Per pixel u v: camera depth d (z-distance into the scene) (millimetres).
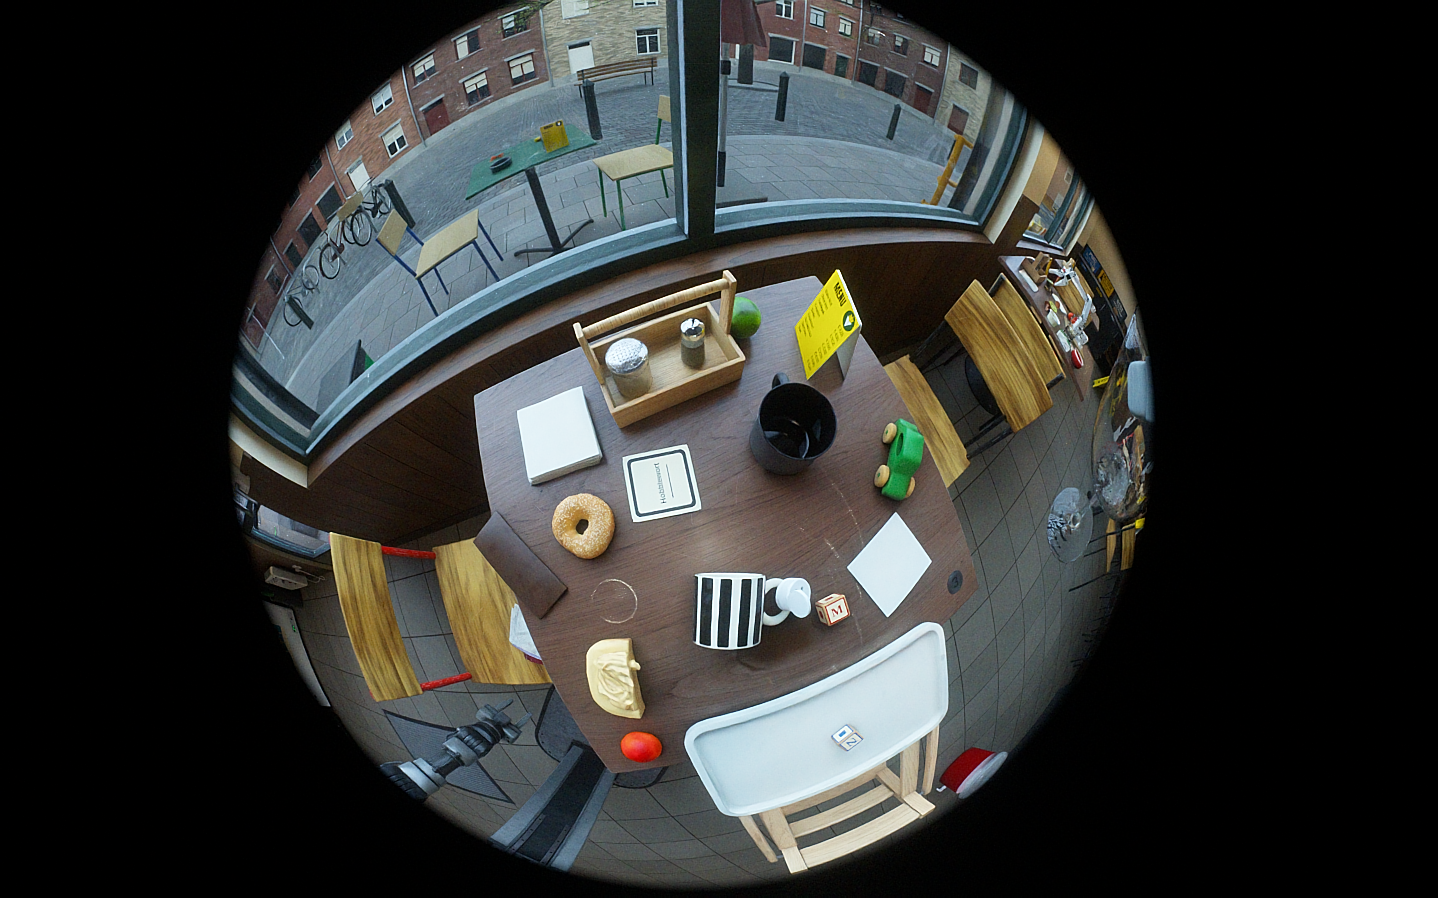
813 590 405
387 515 811
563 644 377
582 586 411
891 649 335
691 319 449
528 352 571
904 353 1431
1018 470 1182
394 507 794
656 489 459
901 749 246
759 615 337
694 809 651
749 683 357
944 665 307
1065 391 1385
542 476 449
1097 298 1133
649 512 447
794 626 387
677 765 783
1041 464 1181
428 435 613
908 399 817
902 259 733
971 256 812
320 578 848
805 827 222
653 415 500
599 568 421
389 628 381
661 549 431
